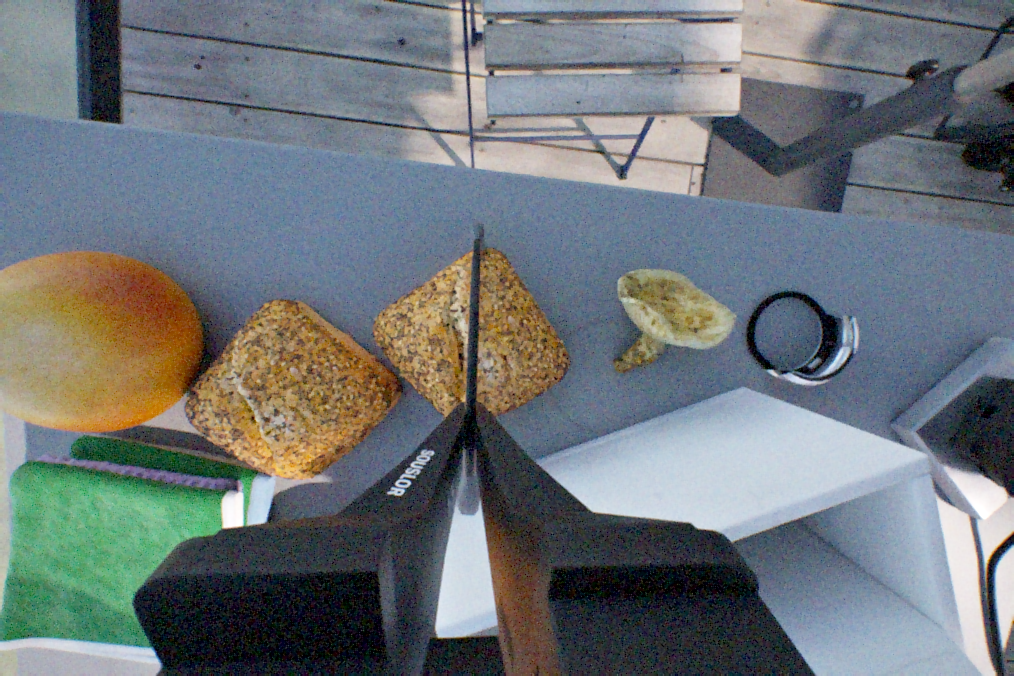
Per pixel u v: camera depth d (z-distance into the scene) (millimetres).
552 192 206
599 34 455
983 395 219
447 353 169
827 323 218
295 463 180
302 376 173
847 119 734
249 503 205
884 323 225
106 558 185
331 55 870
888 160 954
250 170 197
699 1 456
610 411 224
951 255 222
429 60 873
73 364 154
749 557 195
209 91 859
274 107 871
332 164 199
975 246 222
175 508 180
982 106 948
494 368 172
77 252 172
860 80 926
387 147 893
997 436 205
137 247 199
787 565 184
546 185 205
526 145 908
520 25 449
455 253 208
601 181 927
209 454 212
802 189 944
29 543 182
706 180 930
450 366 170
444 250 207
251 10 842
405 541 55
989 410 216
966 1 914
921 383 231
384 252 206
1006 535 248
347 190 201
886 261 220
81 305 156
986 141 881
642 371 221
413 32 864
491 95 457
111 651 194
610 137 804
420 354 171
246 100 865
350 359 192
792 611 163
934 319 226
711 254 215
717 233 213
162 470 195
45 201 194
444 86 882
